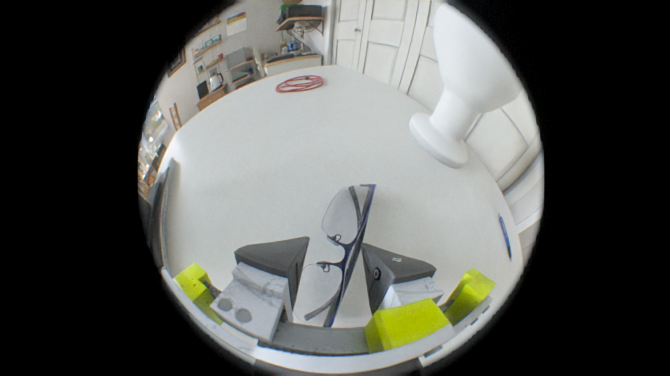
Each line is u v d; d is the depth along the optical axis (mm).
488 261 79
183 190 106
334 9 410
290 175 139
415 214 124
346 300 78
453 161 158
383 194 135
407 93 546
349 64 747
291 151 158
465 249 98
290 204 122
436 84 377
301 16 423
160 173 92
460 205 132
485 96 67
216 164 140
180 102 596
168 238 55
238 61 915
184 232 76
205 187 118
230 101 270
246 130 181
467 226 115
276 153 155
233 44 647
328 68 441
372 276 61
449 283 78
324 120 198
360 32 478
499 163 250
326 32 620
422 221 120
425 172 157
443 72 106
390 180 145
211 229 92
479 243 99
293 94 258
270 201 121
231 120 203
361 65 670
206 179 124
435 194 139
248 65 1086
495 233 102
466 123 127
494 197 144
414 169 158
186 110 781
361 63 658
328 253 101
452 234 110
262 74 929
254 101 247
